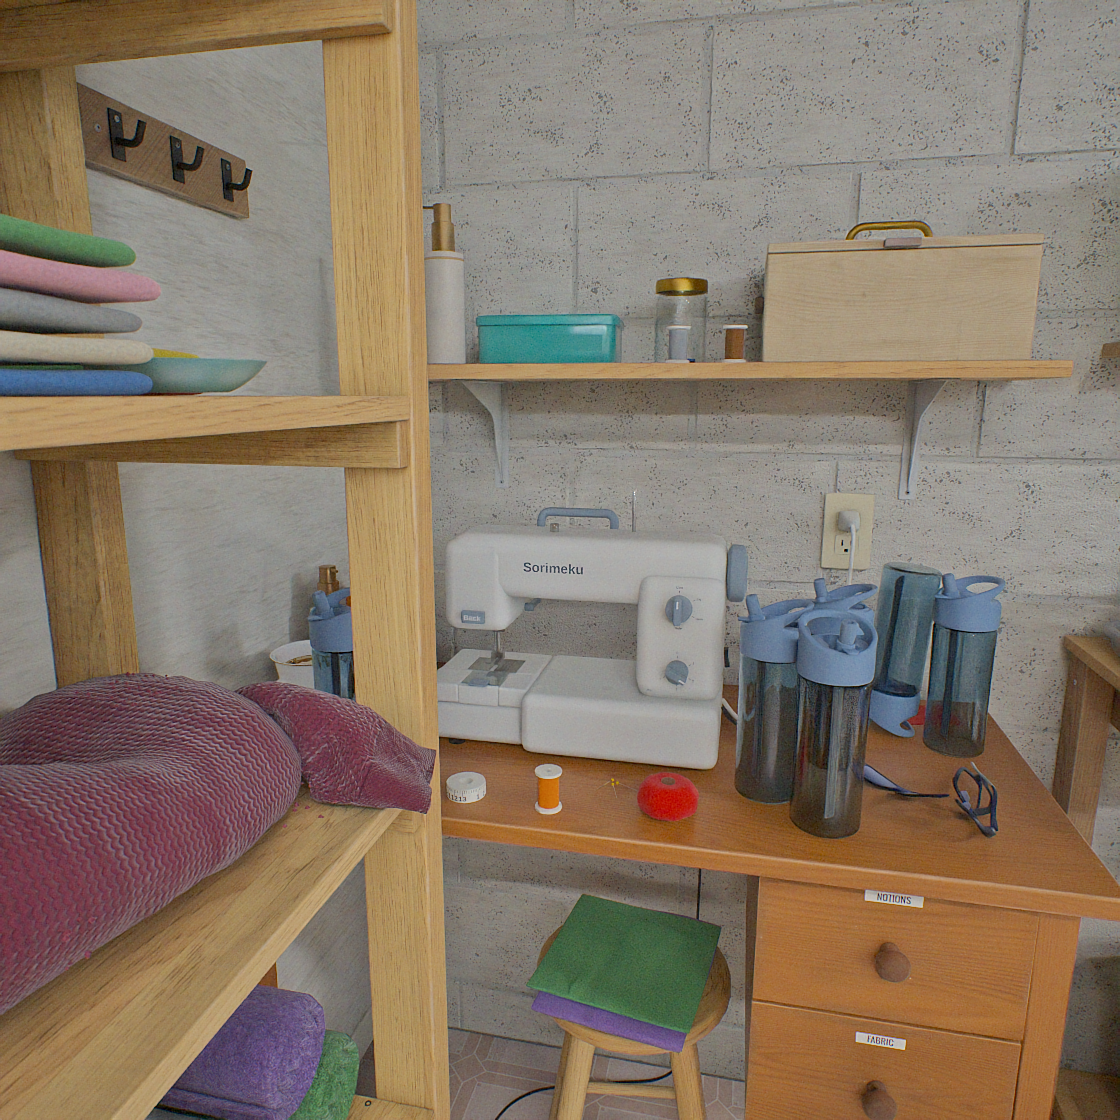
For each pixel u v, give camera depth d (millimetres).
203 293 977
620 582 989
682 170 1173
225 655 1052
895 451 1183
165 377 508
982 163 1093
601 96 1178
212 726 582
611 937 1113
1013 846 827
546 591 1015
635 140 1179
